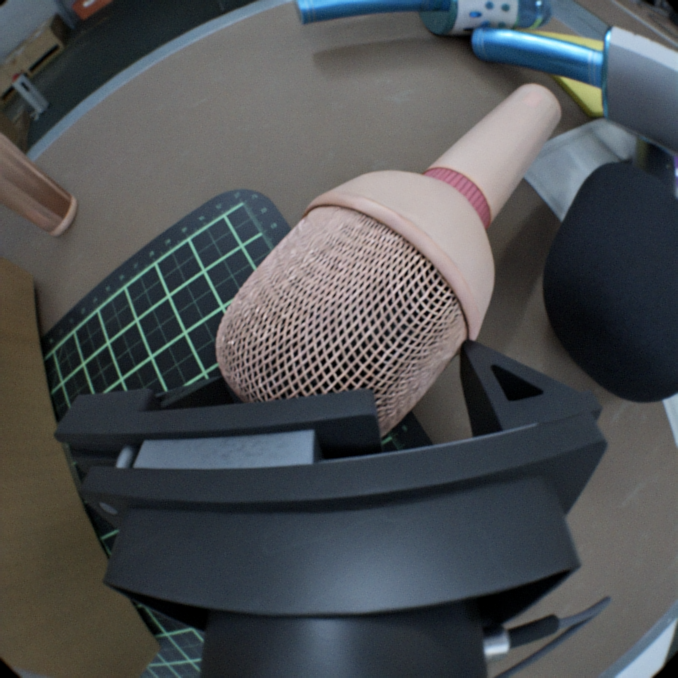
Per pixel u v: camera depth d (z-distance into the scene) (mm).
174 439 69
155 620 147
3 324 150
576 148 192
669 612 106
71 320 192
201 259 191
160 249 195
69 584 110
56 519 131
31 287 190
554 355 167
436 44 223
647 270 101
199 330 182
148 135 223
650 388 108
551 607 134
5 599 62
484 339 172
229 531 51
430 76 213
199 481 56
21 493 116
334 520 50
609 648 112
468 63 216
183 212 202
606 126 195
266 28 245
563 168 189
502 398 91
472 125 200
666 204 111
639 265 102
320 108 212
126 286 192
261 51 235
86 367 184
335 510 52
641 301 100
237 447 65
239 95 222
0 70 1617
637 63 98
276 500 51
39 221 185
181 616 60
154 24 1717
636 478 145
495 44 184
